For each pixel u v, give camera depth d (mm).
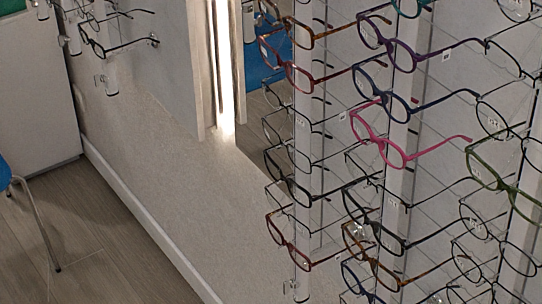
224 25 2020
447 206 1378
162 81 2236
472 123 1248
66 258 3079
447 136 1310
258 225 2301
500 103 1182
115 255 3085
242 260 2500
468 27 1179
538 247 1229
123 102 2876
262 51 1341
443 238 1422
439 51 1036
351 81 1477
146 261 3060
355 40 1420
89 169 3440
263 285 2435
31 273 3029
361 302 1758
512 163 1208
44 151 3359
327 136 1560
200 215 2657
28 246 3128
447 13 1204
